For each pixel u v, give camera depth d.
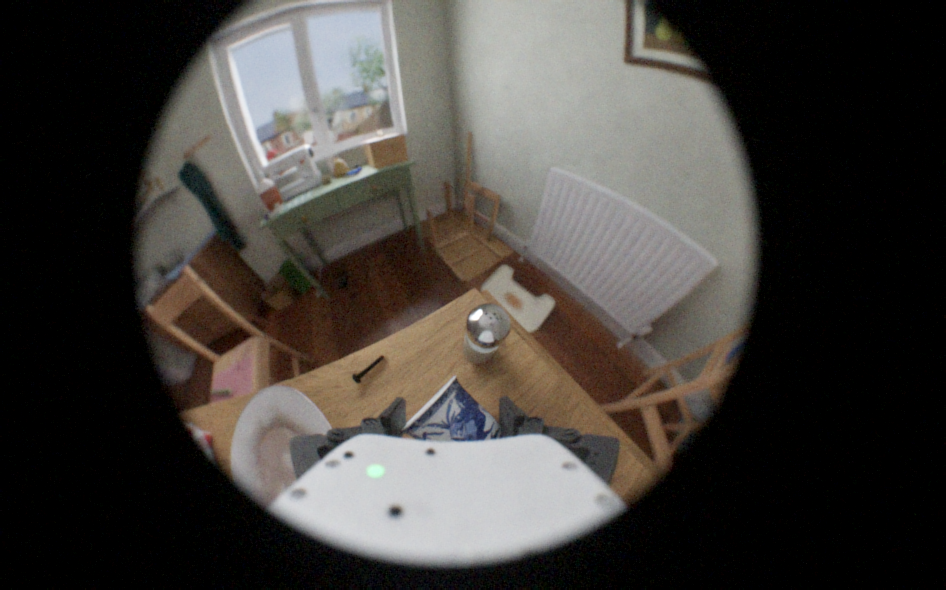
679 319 0.292
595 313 0.779
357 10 0.398
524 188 1.004
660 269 0.353
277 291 1.120
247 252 0.833
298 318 0.929
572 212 0.702
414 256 1.360
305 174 0.769
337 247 1.367
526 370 0.136
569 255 0.806
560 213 0.769
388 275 1.225
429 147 1.343
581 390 0.118
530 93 0.622
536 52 0.442
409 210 1.613
